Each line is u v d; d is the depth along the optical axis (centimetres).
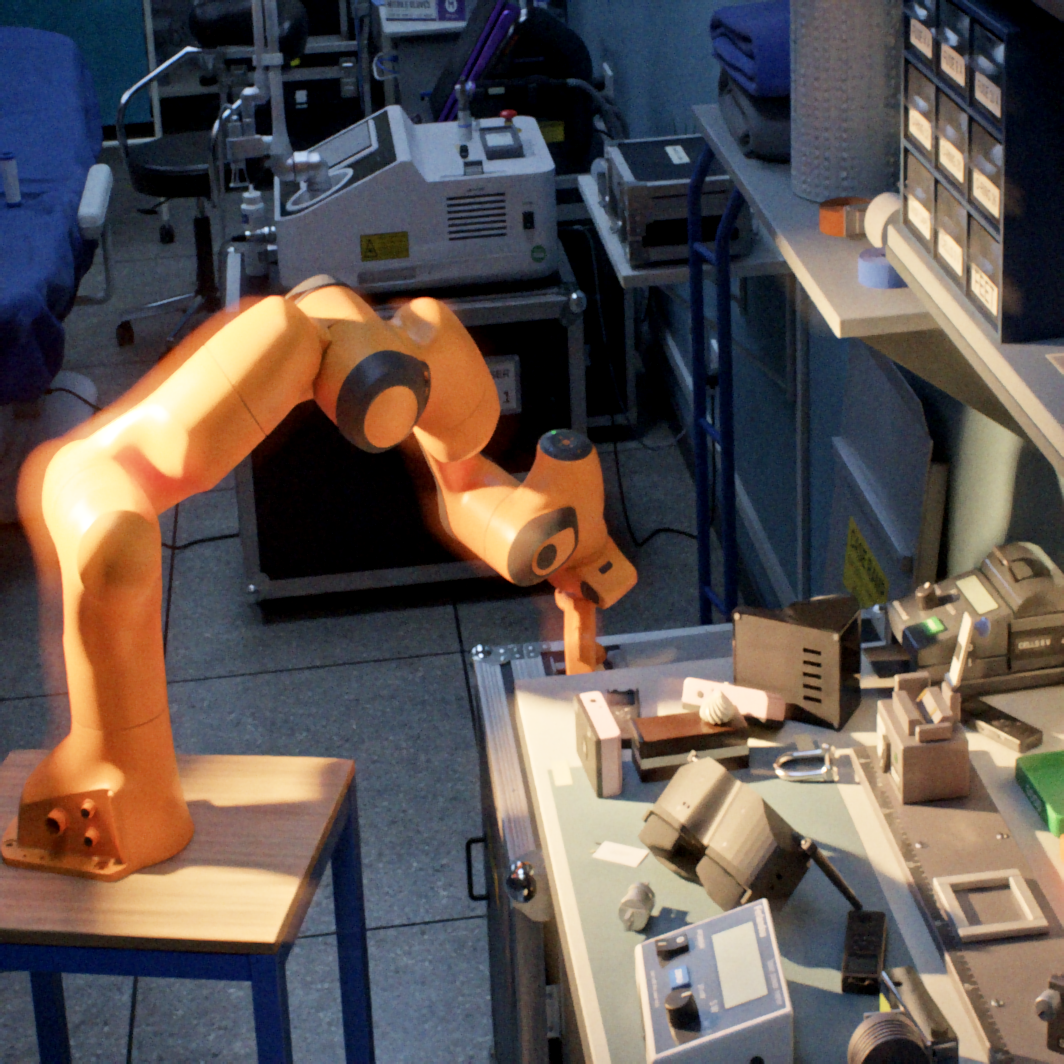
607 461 600.3
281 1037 256.6
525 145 526.6
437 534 522.5
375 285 509.6
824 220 298.2
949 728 237.5
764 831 220.4
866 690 265.1
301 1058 379.7
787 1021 198.6
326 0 827.5
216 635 521.5
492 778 312.0
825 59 304.2
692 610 519.8
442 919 414.0
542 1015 291.1
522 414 516.4
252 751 472.8
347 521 519.2
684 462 596.9
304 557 520.6
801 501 448.2
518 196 507.2
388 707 486.5
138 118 781.5
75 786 266.3
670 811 229.1
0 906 262.0
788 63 323.7
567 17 801.0
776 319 468.1
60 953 258.0
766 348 480.9
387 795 454.0
